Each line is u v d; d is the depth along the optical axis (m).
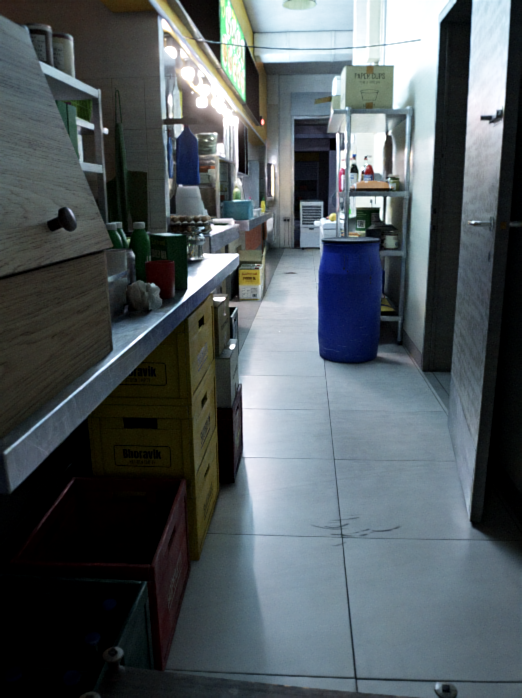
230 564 1.781
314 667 1.375
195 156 3.594
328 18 8.216
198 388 1.760
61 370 0.730
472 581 1.679
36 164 0.711
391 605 1.587
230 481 2.279
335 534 1.930
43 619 1.253
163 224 3.661
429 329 3.658
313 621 1.531
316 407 3.118
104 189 1.687
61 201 0.749
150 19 3.372
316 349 4.303
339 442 2.670
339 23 8.459
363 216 4.805
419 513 2.057
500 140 1.693
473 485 1.944
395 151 4.907
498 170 1.714
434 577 1.702
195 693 0.811
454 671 1.351
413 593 1.634
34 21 3.418
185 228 3.876
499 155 1.703
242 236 7.482
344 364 3.912
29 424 0.621
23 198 0.650
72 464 1.840
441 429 2.801
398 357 4.067
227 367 2.184
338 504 2.131
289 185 12.607
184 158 3.599
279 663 1.389
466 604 1.582
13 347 0.607
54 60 1.459
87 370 0.818
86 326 0.813
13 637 1.274
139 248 1.610
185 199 4.059
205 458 1.893
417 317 3.917
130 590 1.212
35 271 0.655
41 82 0.810
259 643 1.455
